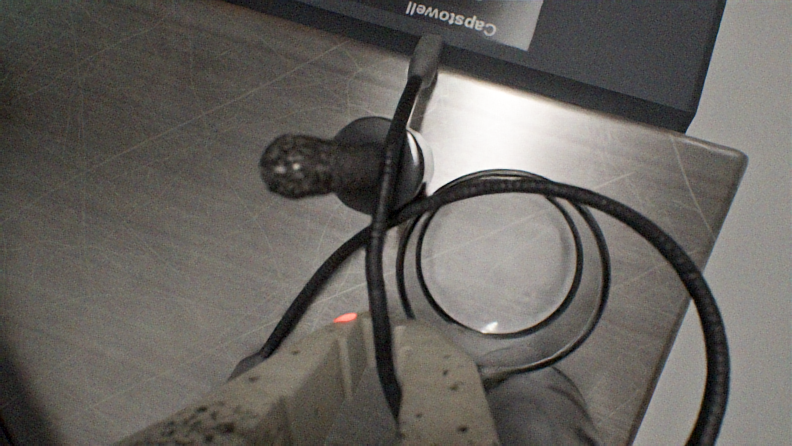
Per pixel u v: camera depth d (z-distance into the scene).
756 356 0.223
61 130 0.181
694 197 0.151
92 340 0.188
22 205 0.186
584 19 0.172
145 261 0.181
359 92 0.163
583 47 0.170
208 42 0.169
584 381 0.161
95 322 0.187
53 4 0.176
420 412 0.075
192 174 0.175
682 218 0.152
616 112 0.170
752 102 0.213
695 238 0.152
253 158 0.171
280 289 0.174
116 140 0.178
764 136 0.214
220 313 0.179
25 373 0.194
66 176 0.182
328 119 0.165
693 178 0.150
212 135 0.172
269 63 0.166
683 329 0.227
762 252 0.218
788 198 0.215
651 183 0.152
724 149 0.149
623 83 0.167
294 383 0.084
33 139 0.183
